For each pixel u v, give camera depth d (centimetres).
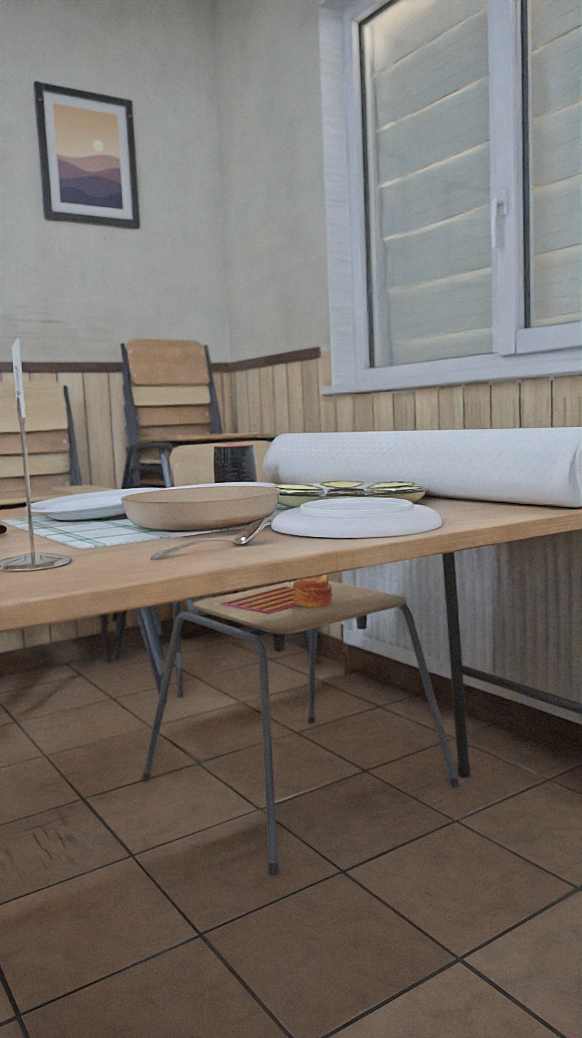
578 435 96.8
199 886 146.3
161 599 64.7
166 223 301.3
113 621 290.3
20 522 107.9
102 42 282.7
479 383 209.7
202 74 305.2
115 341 293.2
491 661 203.4
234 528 92.5
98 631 297.5
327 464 136.5
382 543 77.7
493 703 216.3
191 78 302.8
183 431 295.8
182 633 316.9
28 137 270.8
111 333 292.1
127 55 288.2
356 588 188.1
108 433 294.2
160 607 311.2
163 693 185.3
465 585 207.8
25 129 270.1
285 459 148.0
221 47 301.9
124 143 288.4
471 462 108.7
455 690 182.3
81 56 278.9
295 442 148.3
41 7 270.2
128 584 63.2
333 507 91.9
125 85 288.5
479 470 107.1
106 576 66.6
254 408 308.5
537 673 190.4
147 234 297.3
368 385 243.9
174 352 292.4
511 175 203.0
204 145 307.8
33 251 274.4
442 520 88.5
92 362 288.3
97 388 290.7
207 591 67.0
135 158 290.1
